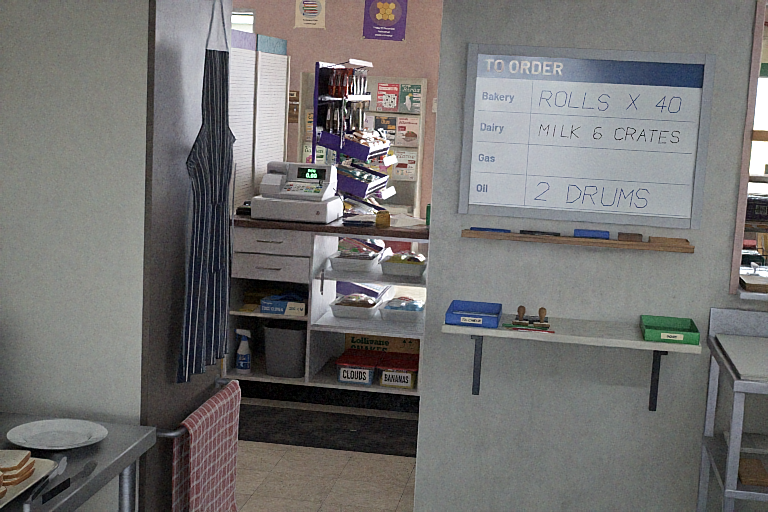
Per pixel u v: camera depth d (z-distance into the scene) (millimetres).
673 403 4012
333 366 6433
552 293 4026
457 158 4014
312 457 5240
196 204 2798
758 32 3791
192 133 2889
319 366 6325
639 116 3889
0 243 2711
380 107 11195
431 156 11273
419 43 11142
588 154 3933
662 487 4058
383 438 5551
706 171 3888
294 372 6111
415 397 6030
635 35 3864
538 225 4002
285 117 9841
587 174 3943
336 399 6100
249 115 8743
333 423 5755
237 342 6309
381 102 11194
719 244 3914
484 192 4007
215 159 2877
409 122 11114
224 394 3088
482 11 3933
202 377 3123
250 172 8889
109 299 2687
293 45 11339
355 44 11241
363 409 6063
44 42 2627
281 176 6044
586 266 3995
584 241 3871
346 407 6085
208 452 2942
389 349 6380
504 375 4093
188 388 3009
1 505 2033
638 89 3878
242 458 5176
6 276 2720
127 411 2718
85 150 2646
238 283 6243
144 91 2605
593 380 4045
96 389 2723
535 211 3981
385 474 5061
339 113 7995
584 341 3730
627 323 3990
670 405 4015
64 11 2609
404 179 11033
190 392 3028
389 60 11210
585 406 4062
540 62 3917
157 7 2583
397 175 11094
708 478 3962
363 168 8688
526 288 4038
